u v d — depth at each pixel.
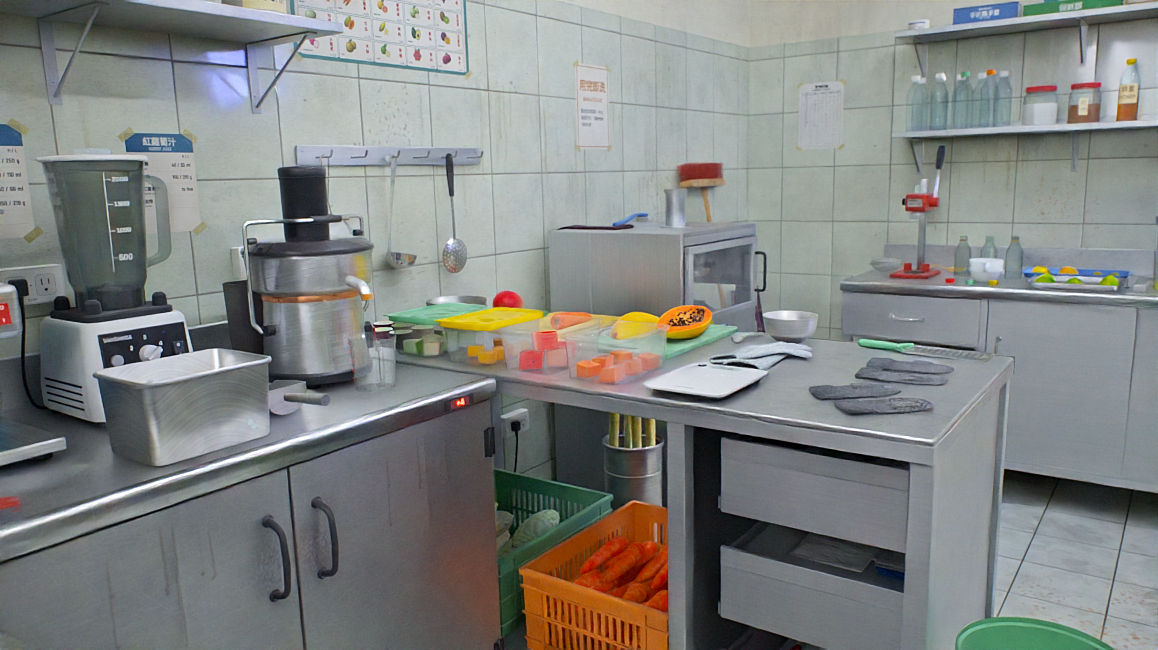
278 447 1.354
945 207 3.689
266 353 1.730
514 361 1.919
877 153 3.819
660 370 1.793
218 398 1.317
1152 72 3.190
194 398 1.285
